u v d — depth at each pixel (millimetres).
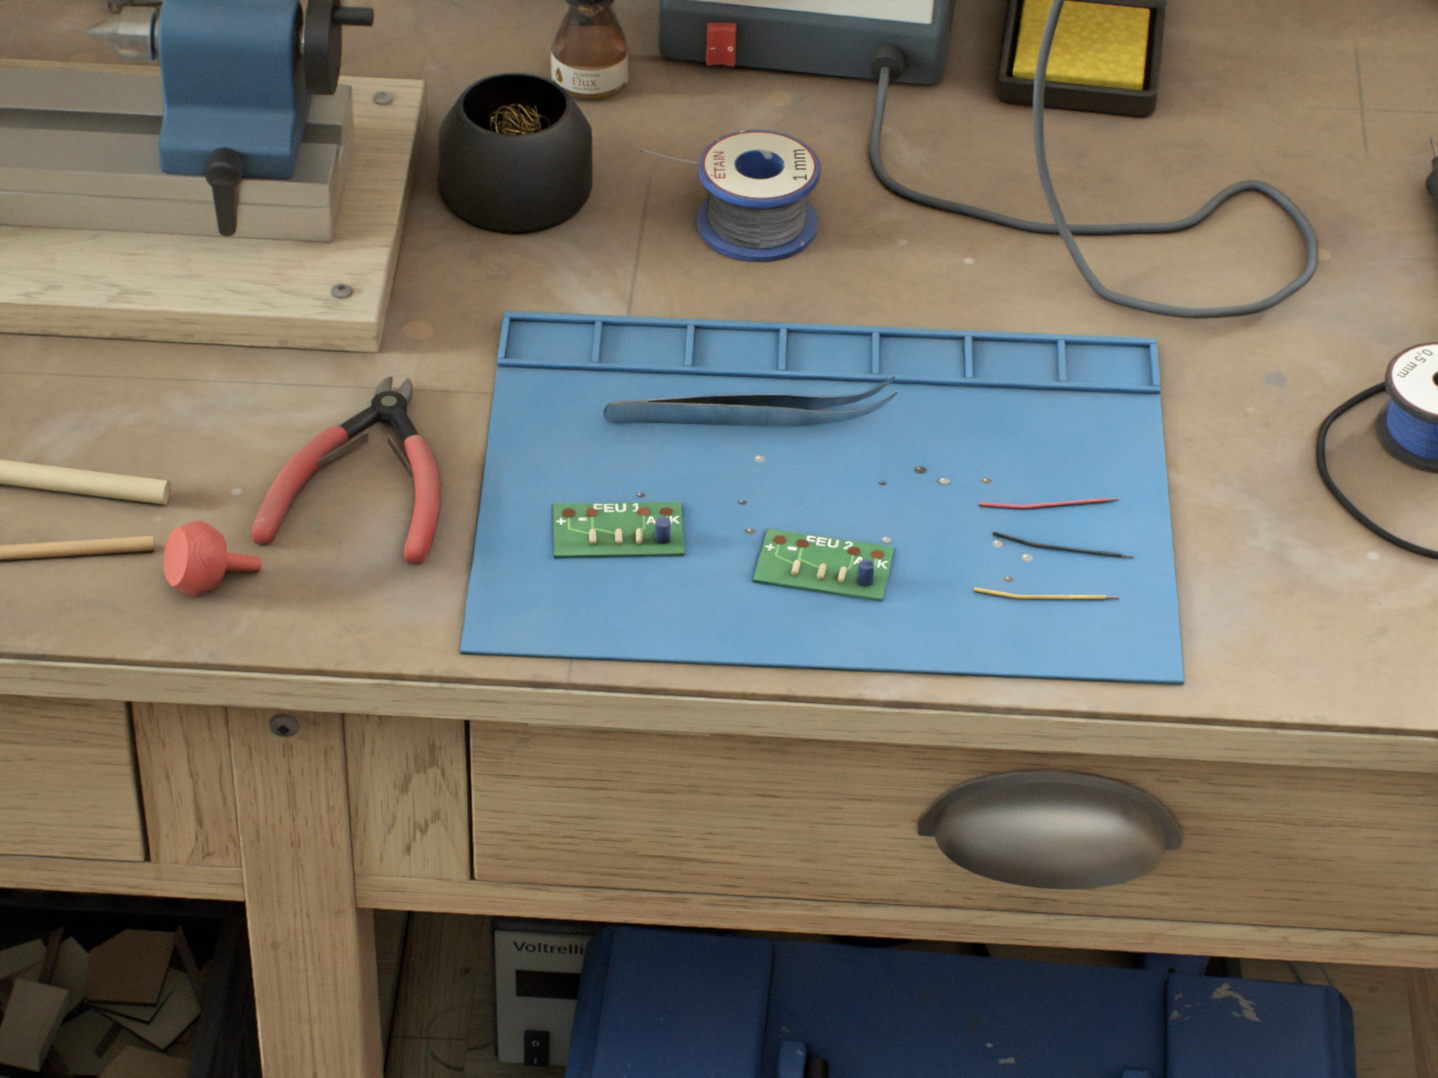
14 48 1610
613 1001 1779
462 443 1416
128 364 1448
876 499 1395
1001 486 1402
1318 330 1483
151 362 1449
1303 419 1440
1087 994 1803
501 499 1389
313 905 1453
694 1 1590
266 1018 1503
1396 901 1416
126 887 1454
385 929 2059
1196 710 1315
